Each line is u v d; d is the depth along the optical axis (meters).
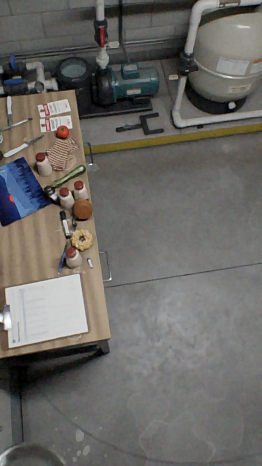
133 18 2.551
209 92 2.427
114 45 2.196
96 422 1.908
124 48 2.568
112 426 1.901
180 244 2.347
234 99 2.482
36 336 1.227
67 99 1.684
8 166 1.522
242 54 2.111
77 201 1.371
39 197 1.460
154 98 2.721
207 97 2.518
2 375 1.704
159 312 2.158
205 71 2.301
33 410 1.927
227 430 1.898
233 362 2.045
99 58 2.278
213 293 2.212
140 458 1.839
